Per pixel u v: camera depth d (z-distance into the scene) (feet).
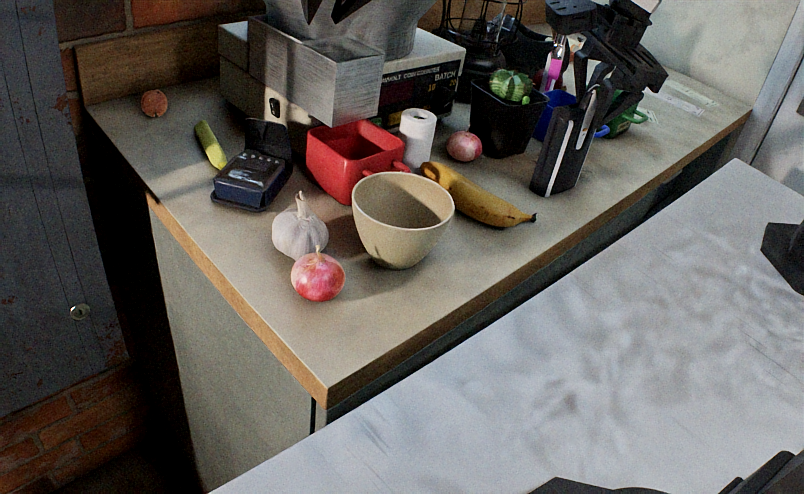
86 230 1.901
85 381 3.354
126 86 2.512
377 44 2.148
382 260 1.762
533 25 4.723
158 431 4.166
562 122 2.126
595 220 2.304
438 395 1.457
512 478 1.281
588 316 1.795
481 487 1.252
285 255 1.795
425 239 1.667
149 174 2.043
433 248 1.942
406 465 1.274
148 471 3.922
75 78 2.366
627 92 2.066
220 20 2.737
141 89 2.580
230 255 1.752
